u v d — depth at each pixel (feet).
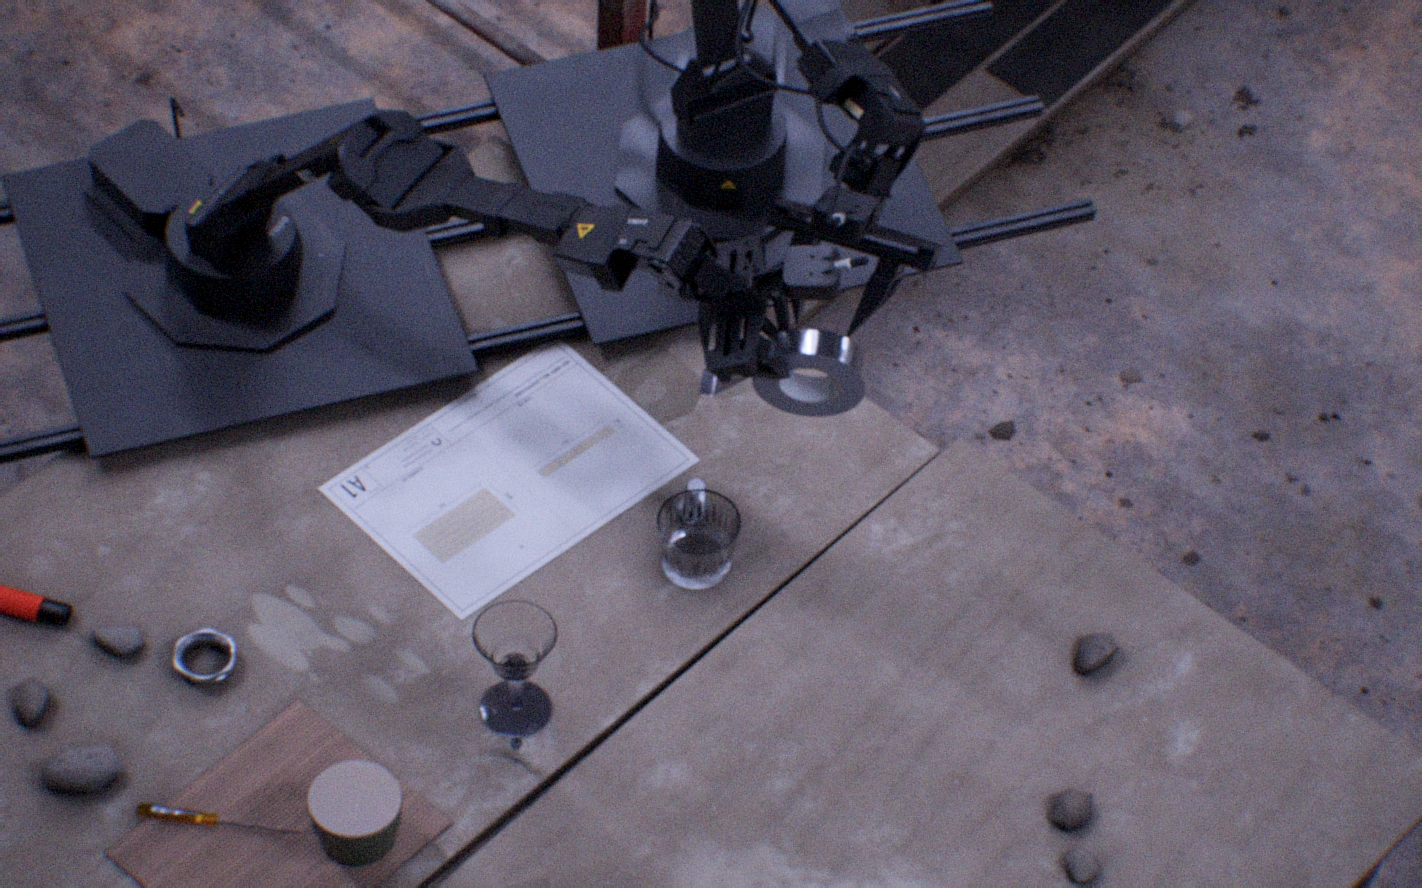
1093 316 15.411
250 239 12.123
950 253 12.506
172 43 16.019
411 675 11.673
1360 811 11.525
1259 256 15.602
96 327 12.234
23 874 11.263
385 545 11.920
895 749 11.588
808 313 15.264
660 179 12.589
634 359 12.338
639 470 12.103
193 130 15.773
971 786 11.528
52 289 12.310
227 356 12.190
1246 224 15.689
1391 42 16.241
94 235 12.432
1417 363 15.337
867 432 12.214
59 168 12.575
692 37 12.745
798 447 12.174
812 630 11.807
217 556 11.881
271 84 15.918
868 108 10.988
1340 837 11.475
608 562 11.917
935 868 11.373
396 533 11.945
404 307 12.317
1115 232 15.644
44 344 15.167
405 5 16.173
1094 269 15.539
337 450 12.110
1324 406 15.208
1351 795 11.554
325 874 11.282
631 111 12.783
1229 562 14.795
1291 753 11.626
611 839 11.390
